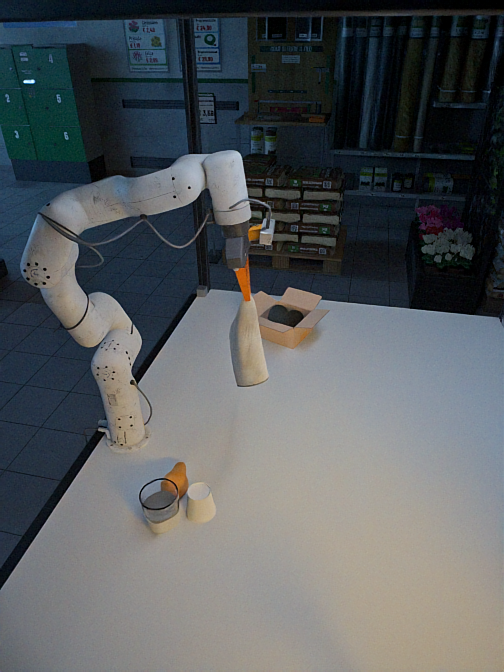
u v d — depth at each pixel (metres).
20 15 0.240
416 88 4.858
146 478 1.260
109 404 1.258
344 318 1.909
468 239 3.390
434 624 0.947
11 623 0.958
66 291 1.109
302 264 4.227
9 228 5.060
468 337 1.786
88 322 1.145
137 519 1.157
